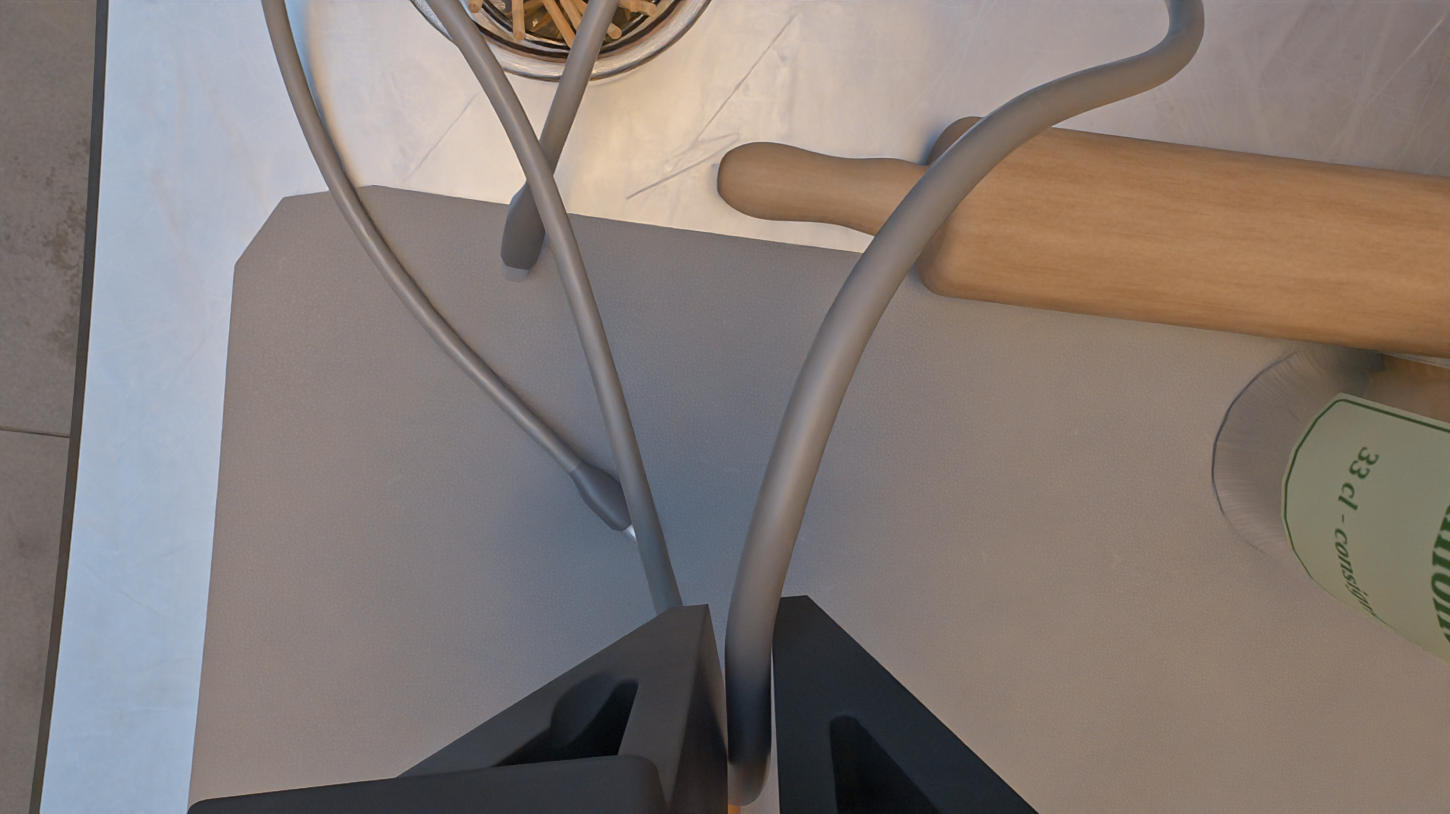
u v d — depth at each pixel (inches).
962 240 10.12
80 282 40.99
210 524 11.49
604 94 11.11
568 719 4.13
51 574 42.71
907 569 12.13
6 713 43.47
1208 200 10.24
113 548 11.45
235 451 11.23
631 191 11.29
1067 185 10.09
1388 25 11.73
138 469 11.33
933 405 11.83
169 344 11.15
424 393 11.30
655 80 11.13
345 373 11.19
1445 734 13.05
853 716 4.38
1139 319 10.95
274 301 11.01
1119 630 12.48
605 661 4.44
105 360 11.12
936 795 4.07
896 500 11.98
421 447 11.39
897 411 11.80
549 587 11.78
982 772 4.12
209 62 10.74
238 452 11.23
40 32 39.48
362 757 11.91
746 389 11.60
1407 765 13.08
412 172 11.07
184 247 11.00
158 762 11.88
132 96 10.73
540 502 11.61
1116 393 11.99
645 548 7.80
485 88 7.98
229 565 11.42
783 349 11.57
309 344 11.11
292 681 11.69
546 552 11.71
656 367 11.47
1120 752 12.74
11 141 39.99
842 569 12.06
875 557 12.07
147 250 10.98
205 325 11.15
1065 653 12.47
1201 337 11.97
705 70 11.16
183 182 10.90
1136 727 12.70
